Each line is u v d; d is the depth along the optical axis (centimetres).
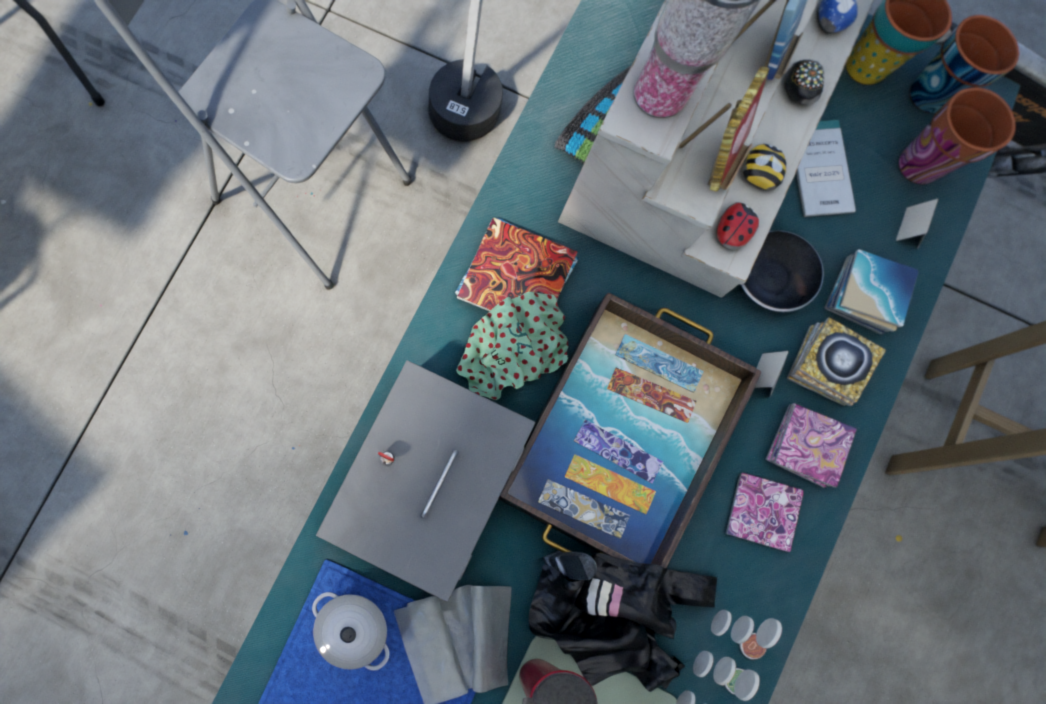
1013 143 127.3
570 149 98.2
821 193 97.8
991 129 90.8
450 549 83.2
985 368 152.8
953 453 147.1
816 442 91.3
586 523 91.3
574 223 96.6
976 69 88.9
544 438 93.1
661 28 64.5
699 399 93.7
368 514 83.9
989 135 90.9
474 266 95.8
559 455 92.8
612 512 91.5
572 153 98.6
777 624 73.2
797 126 91.5
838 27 91.4
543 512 91.8
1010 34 89.5
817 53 92.9
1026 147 124.4
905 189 98.6
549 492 91.9
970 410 151.5
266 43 134.3
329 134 131.5
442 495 84.1
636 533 91.3
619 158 78.8
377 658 89.9
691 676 89.6
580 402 93.8
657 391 93.7
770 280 96.5
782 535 91.2
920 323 95.9
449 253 97.8
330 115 132.1
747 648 89.4
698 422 93.3
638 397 93.6
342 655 84.3
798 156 90.9
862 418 94.1
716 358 92.2
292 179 130.4
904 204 98.3
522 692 89.1
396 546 83.3
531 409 94.6
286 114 132.2
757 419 94.2
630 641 84.2
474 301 95.2
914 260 97.1
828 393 92.5
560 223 98.3
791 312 96.2
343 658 84.3
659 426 93.2
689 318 96.2
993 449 136.5
